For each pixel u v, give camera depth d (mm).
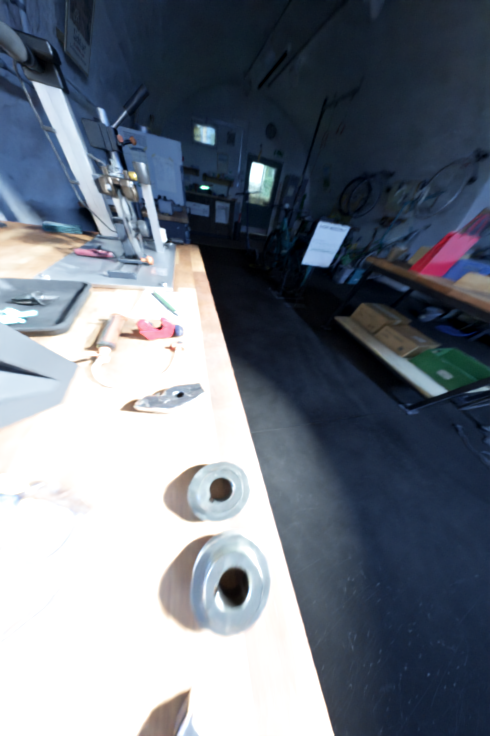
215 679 97
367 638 567
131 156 1896
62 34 954
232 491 143
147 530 134
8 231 569
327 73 3037
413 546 750
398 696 504
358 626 581
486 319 910
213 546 124
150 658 98
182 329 295
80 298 308
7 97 769
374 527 777
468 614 635
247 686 97
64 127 441
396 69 2438
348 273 3367
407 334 1474
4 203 772
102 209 576
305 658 105
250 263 3610
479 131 2257
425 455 1066
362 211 4364
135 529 133
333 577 651
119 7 1318
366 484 899
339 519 779
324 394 1303
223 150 4870
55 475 149
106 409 196
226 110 4343
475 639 597
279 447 969
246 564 113
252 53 3100
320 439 1040
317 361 1577
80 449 165
